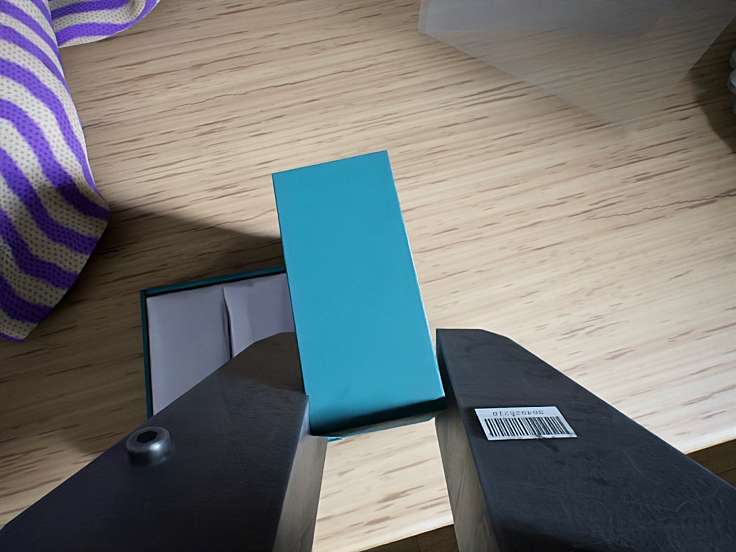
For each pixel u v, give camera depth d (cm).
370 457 15.0
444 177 17.9
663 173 18.0
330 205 9.9
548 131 18.5
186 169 18.0
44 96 15.9
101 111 18.8
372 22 20.0
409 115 18.7
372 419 8.7
